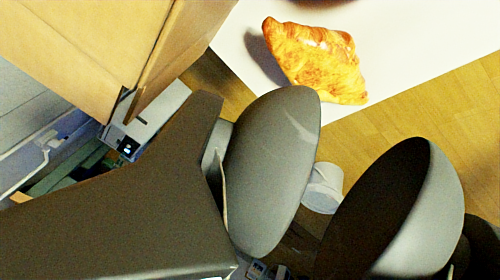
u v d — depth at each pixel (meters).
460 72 0.863
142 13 0.099
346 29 0.220
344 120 1.183
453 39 0.199
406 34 0.207
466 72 0.857
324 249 0.066
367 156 1.304
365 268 0.056
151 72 0.136
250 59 0.280
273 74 0.283
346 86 0.224
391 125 1.109
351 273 0.056
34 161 1.094
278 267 3.544
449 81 0.895
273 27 0.194
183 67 0.230
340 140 1.290
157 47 0.117
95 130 1.566
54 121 0.899
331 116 0.296
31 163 1.084
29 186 1.358
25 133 0.831
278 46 0.201
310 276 3.423
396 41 0.213
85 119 1.207
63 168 1.286
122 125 1.122
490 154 1.048
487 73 0.839
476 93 0.894
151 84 0.161
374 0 0.198
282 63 0.214
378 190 0.066
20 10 0.128
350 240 0.065
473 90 0.890
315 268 0.060
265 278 4.032
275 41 0.198
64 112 0.924
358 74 0.217
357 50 0.229
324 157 1.441
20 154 0.911
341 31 0.204
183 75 1.384
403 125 1.088
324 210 1.459
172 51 0.139
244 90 1.285
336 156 1.395
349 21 0.215
